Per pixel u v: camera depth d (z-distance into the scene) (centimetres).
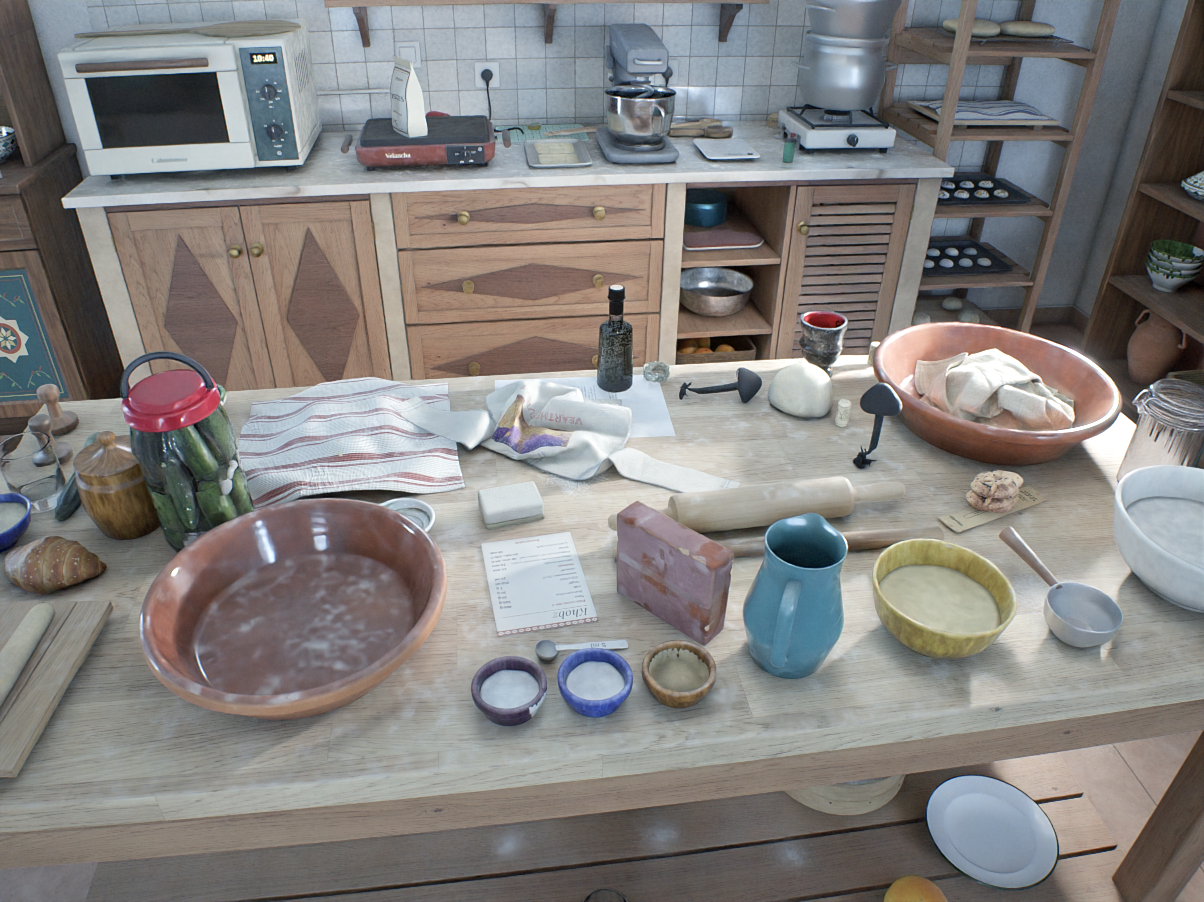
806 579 92.6
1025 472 136.9
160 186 244.8
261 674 99.1
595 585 114.3
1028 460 136.3
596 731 94.8
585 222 267.4
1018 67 314.1
